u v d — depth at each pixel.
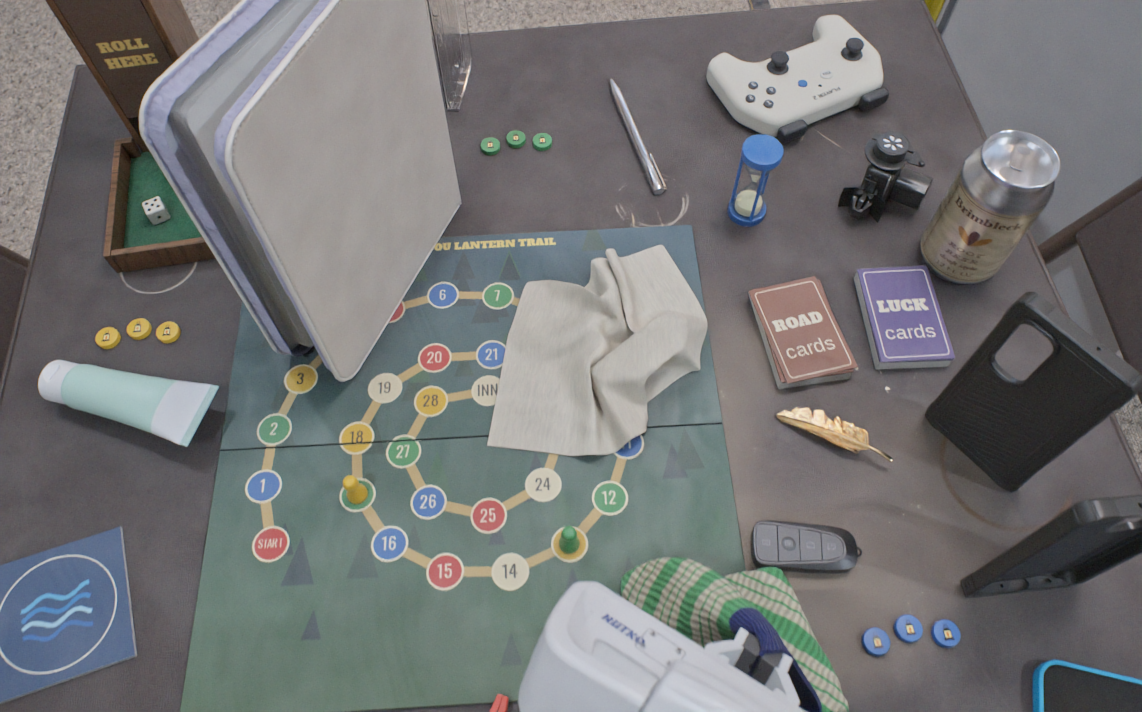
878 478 0.630
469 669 0.565
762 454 0.640
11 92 1.822
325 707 0.554
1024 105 1.003
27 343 0.692
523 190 0.764
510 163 0.780
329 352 0.617
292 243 0.522
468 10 1.935
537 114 0.809
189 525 0.617
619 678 0.384
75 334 0.696
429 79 0.617
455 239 0.735
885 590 0.590
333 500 0.622
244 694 0.559
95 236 0.744
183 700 0.557
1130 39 0.863
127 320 0.702
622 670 0.407
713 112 0.808
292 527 0.613
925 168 0.772
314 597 0.589
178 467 0.639
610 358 0.651
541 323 0.685
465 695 0.557
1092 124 0.944
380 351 0.682
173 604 0.590
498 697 0.549
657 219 0.747
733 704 0.304
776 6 1.932
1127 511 0.445
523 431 0.646
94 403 0.631
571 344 0.667
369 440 0.645
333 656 0.570
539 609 0.583
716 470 0.631
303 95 0.481
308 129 0.497
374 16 0.521
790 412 0.649
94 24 0.666
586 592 0.443
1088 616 0.580
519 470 0.632
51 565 0.601
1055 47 0.934
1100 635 0.574
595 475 0.630
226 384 0.672
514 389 0.664
